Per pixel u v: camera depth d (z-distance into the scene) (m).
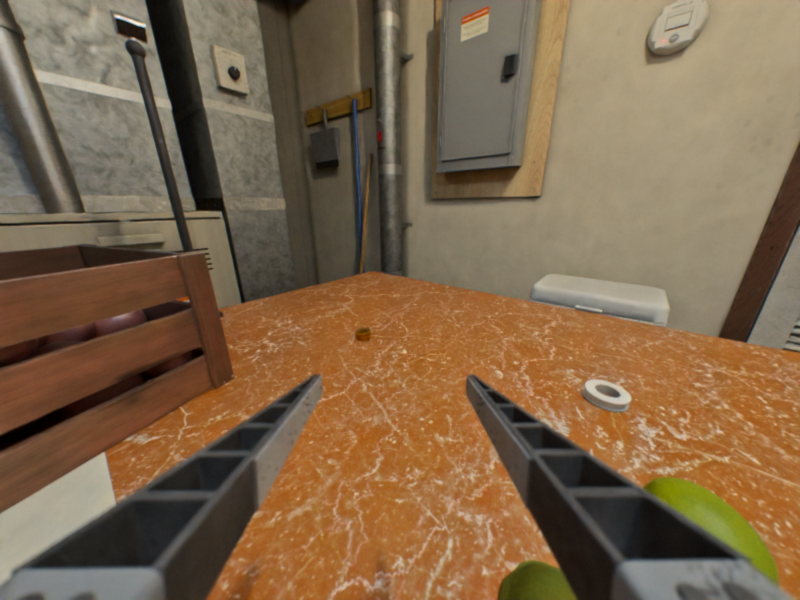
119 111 0.891
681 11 0.797
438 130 1.248
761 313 0.877
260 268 1.230
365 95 1.548
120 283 0.298
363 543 0.219
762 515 0.236
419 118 1.407
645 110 0.916
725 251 0.889
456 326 0.611
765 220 0.824
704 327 0.965
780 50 0.736
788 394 0.386
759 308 0.877
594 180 1.044
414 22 1.298
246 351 0.512
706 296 0.942
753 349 0.506
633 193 0.987
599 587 0.054
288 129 1.905
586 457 0.081
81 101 0.828
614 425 0.334
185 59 0.960
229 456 0.079
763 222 0.827
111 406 0.303
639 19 0.872
